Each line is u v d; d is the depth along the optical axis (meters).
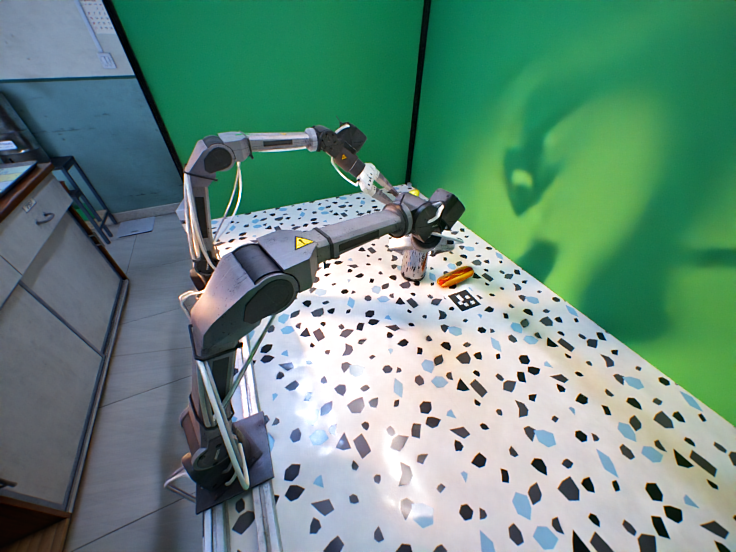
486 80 0.925
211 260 0.733
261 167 1.182
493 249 1.083
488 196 1.048
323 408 0.620
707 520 0.484
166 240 2.579
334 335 0.770
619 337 0.762
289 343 0.748
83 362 1.371
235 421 0.598
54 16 1.906
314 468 0.535
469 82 0.989
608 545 0.459
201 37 0.876
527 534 0.468
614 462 0.548
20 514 0.919
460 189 1.175
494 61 0.881
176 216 2.911
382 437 0.577
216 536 0.441
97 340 1.547
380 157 1.379
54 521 1.020
